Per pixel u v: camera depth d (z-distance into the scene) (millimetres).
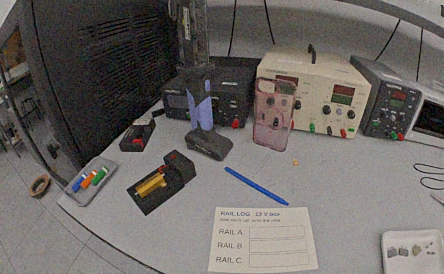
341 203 279
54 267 639
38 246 709
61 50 274
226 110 439
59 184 692
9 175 1167
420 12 223
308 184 320
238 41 733
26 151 1525
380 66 444
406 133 387
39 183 1146
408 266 154
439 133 332
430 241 168
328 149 394
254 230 256
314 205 283
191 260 219
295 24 627
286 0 582
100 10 337
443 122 312
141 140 396
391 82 325
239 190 319
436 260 136
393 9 297
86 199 271
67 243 801
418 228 200
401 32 477
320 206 280
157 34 582
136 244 232
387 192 280
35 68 228
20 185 1096
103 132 444
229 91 415
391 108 354
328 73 367
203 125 356
